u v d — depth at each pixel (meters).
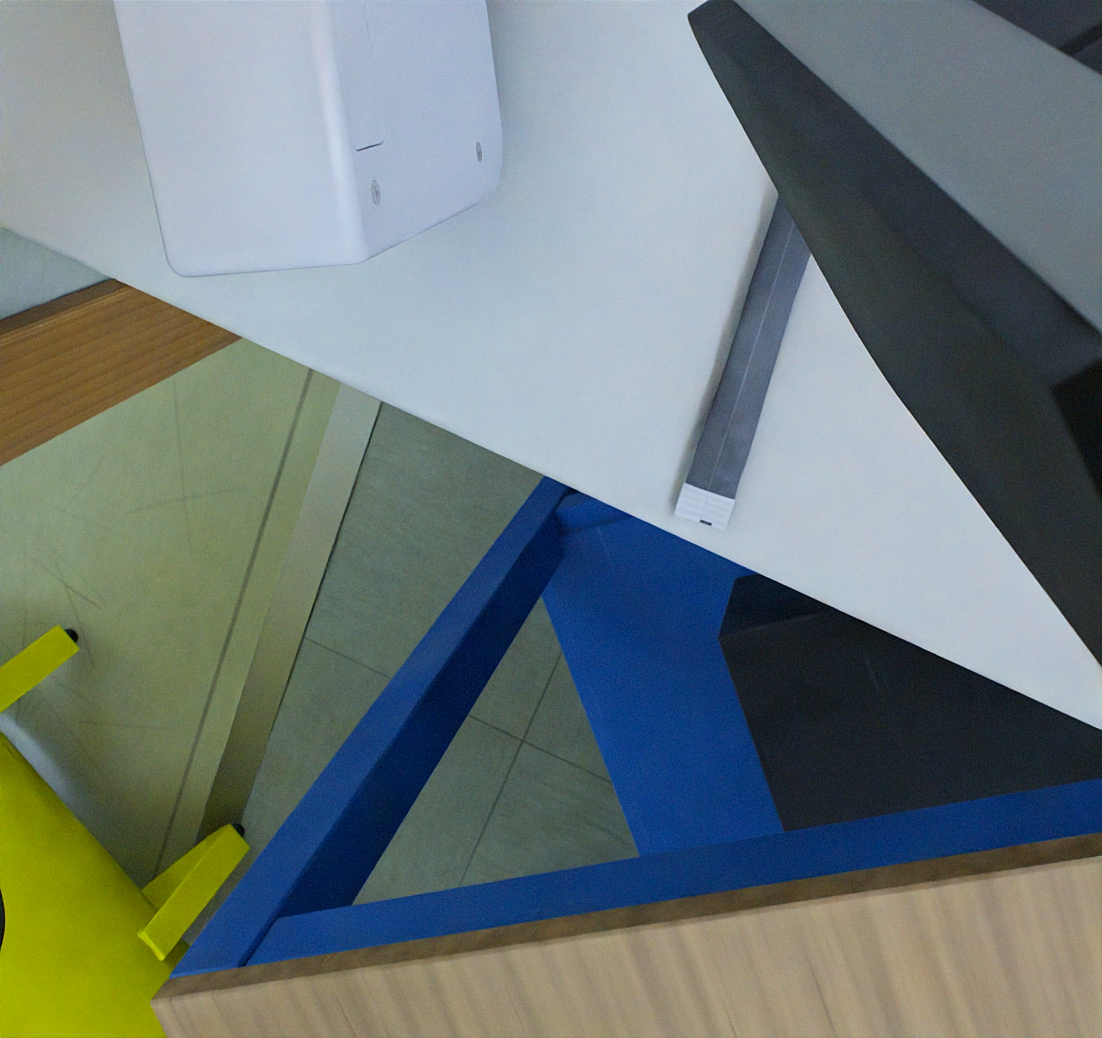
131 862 1.465
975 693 0.901
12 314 0.488
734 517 0.309
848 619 0.904
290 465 1.249
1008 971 0.460
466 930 0.532
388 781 0.714
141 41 0.205
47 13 0.305
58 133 0.315
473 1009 0.521
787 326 0.291
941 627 0.307
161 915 1.243
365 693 1.317
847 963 0.474
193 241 0.214
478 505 1.218
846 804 0.953
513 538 1.012
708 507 0.306
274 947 0.570
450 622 0.881
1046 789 0.486
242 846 1.367
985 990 0.465
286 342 0.320
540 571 0.994
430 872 1.375
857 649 0.910
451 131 0.250
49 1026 1.125
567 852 1.328
